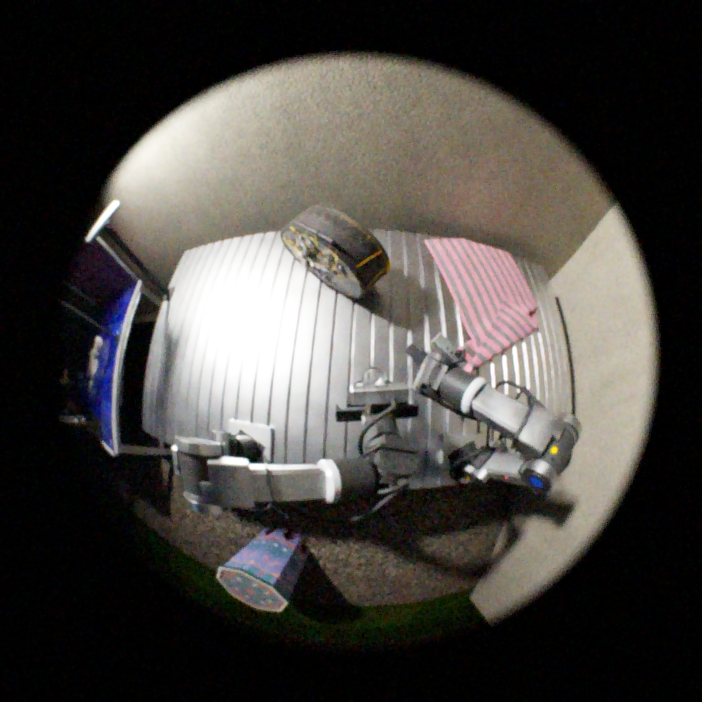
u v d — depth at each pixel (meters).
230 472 0.194
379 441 0.321
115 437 0.589
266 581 0.500
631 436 0.226
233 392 0.625
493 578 0.718
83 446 1.027
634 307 0.255
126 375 1.219
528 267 0.763
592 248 0.474
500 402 0.260
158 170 0.316
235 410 0.611
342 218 0.527
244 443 0.503
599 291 0.513
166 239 0.781
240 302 0.712
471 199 0.658
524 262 0.778
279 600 0.435
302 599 0.888
